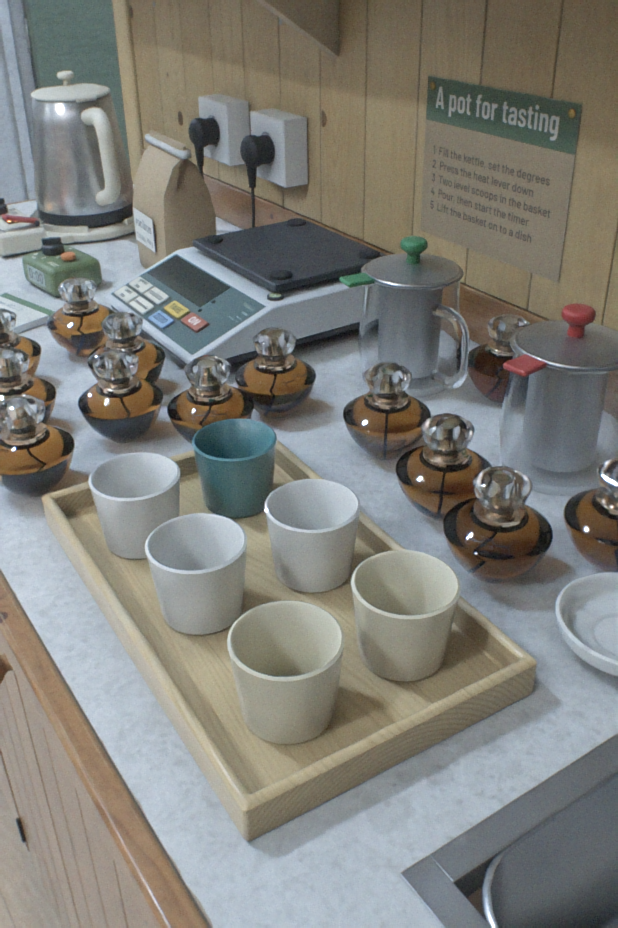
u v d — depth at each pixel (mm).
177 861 455
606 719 531
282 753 503
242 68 1243
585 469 771
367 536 663
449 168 952
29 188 2602
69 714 540
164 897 438
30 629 606
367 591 568
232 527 599
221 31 1261
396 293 852
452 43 896
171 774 502
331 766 473
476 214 938
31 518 719
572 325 700
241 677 489
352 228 1136
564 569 654
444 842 462
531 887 491
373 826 471
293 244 1053
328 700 501
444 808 480
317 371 944
